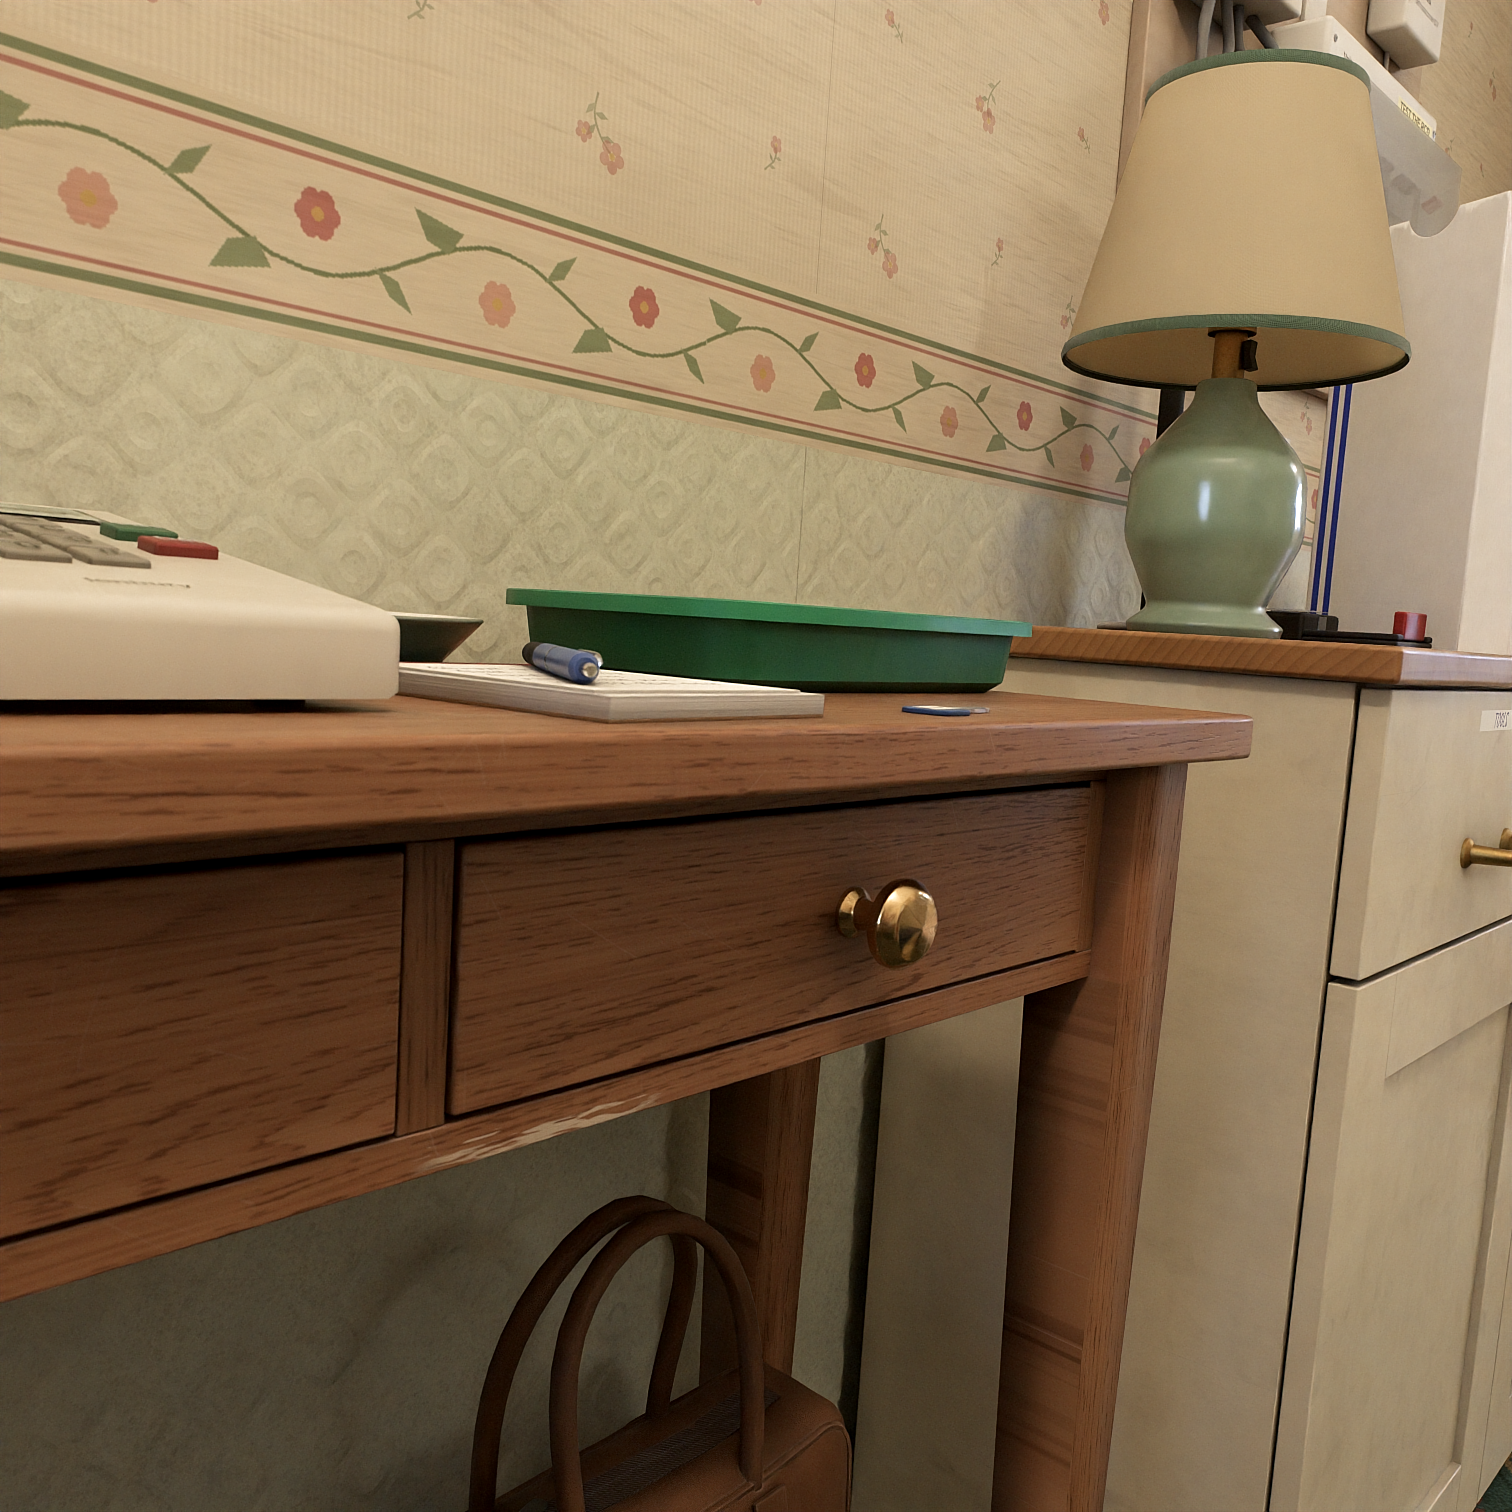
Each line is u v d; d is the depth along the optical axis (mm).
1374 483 1111
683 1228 629
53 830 264
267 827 297
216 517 627
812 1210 1026
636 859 432
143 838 278
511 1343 596
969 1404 990
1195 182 880
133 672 326
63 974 306
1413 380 1076
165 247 595
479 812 339
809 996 505
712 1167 858
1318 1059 817
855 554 969
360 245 663
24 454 564
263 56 617
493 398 730
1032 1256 700
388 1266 747
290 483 651
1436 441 1055
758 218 859
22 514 442
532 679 431
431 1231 766
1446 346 1048
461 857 384
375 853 363
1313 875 807
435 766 327
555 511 769
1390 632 1094
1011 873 600
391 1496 768
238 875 334
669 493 831
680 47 795
